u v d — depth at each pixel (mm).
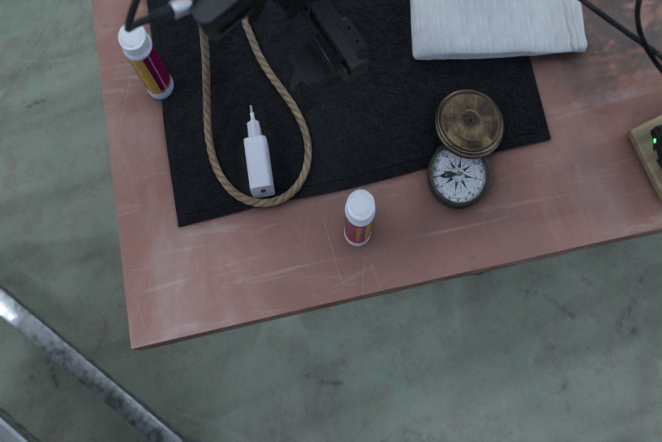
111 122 766
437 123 738
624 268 1579
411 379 1528
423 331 1551
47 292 1580
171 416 1516
